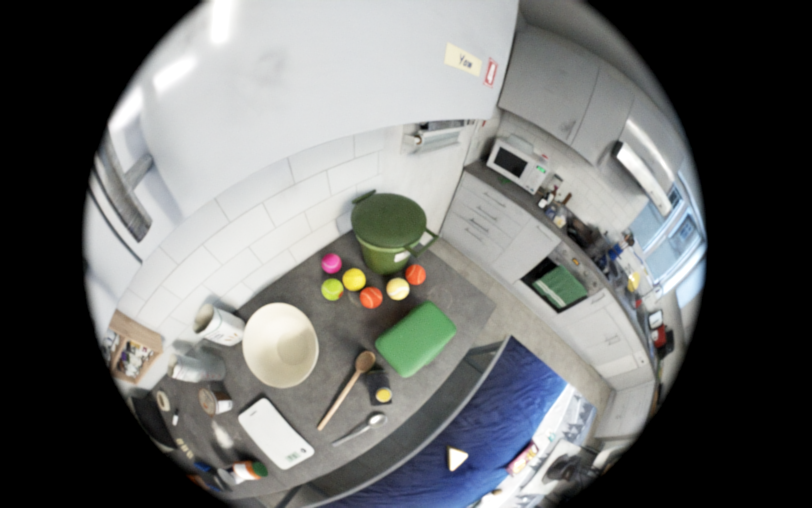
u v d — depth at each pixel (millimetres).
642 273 536
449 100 158
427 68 107
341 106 92
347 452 249
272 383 284
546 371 492
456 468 261
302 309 508
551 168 1102
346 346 459
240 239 366
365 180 609
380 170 631
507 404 428
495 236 1366
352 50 64
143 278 119
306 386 365
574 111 532
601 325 755
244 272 427
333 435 281
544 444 234
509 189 1092
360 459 624
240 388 297
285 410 300
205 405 154
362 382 399
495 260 1491
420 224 474
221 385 274
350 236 704
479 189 1249
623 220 670
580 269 854
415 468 275
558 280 996
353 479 472
